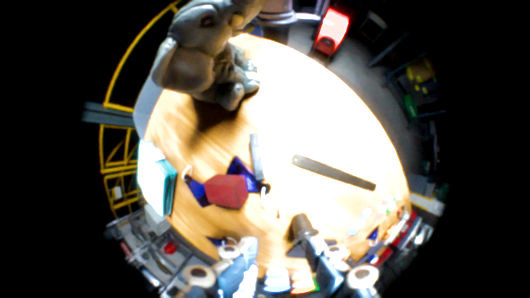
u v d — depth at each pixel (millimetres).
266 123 233
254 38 232
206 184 183
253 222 238
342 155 224
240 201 183
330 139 226
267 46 231
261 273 240
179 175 248
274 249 236
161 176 188
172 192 234
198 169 244
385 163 213
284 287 142
